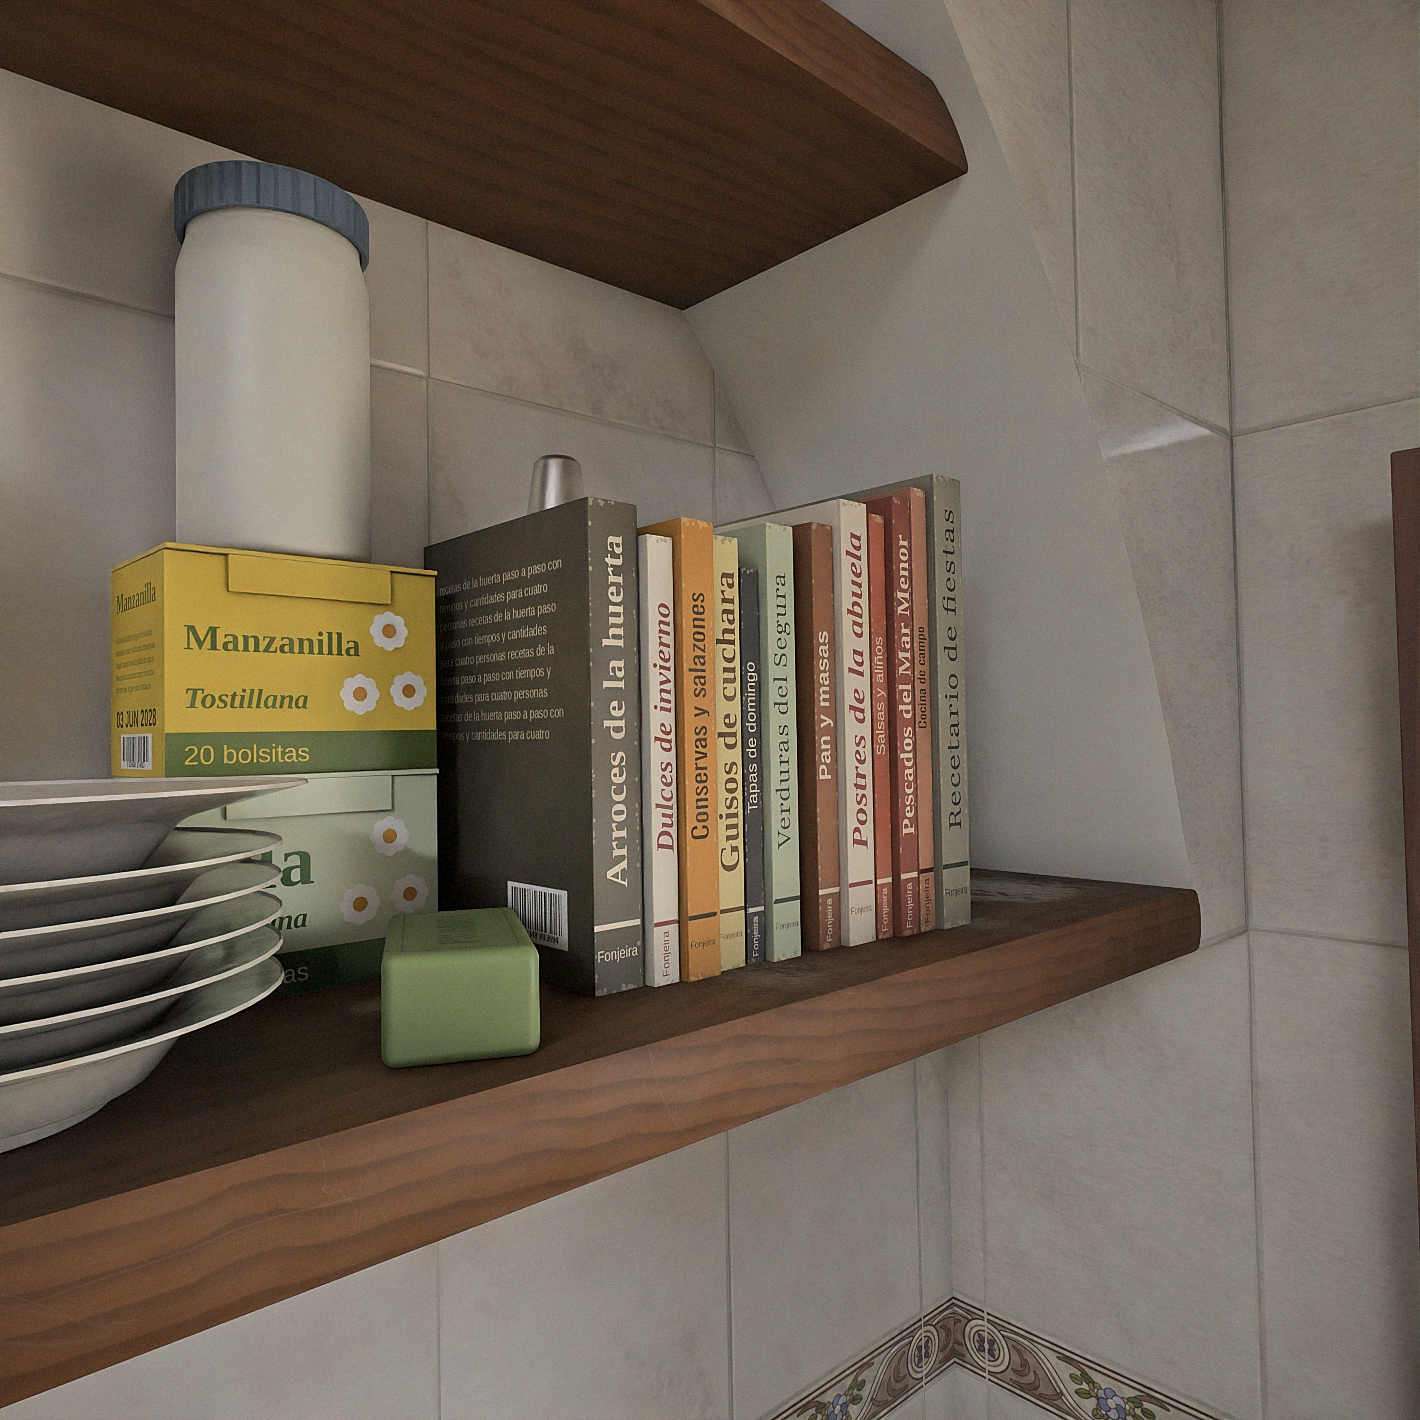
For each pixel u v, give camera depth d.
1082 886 0.777
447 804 0.578
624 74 0.524
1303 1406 0.788
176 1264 0.281
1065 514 0.713
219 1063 0.387
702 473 0.826
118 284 0.543
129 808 0.308
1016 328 0.665
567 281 0.741
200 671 0.464
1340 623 0.772
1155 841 0.761
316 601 0.503
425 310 0.664
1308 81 0.790
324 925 0.500
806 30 0.522
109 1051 0.278
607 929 0.479
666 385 0.803
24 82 0.517
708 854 0.511
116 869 0.341
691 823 0.504
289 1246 0.304
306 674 0.498
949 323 0.691
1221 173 0.835
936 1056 1.016
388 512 0.642
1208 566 0.790
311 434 0.501
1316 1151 0.782
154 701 0.464
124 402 0.543
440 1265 0.649
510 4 0.472
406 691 0.535
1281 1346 0.800
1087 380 0.666
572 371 0.742
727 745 0.529
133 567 0.489
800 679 0.577
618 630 0.489
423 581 0.543
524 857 0.518
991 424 0.714
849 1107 0.924
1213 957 0.839
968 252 0.653
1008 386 0.691
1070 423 0.678
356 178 0.616
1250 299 0.821
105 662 0.533
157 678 0.461
